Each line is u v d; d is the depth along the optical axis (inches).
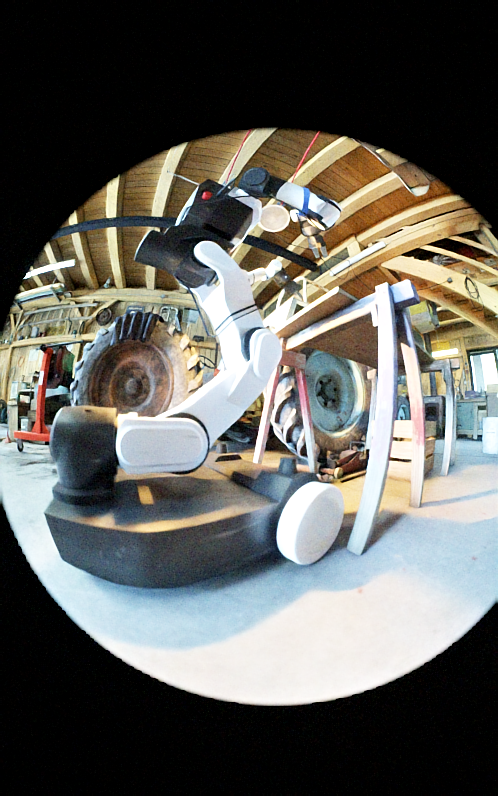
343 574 13.07
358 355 50.64
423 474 23.34
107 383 42.25
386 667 2.60
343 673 3.18
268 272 38.88
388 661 3.03
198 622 7.28
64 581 4.40
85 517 7.46
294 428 51.48
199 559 10.52
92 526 7.05
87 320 111.87
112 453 11.76
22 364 67.67
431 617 5.09
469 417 112.70
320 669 3.84
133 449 12.32
